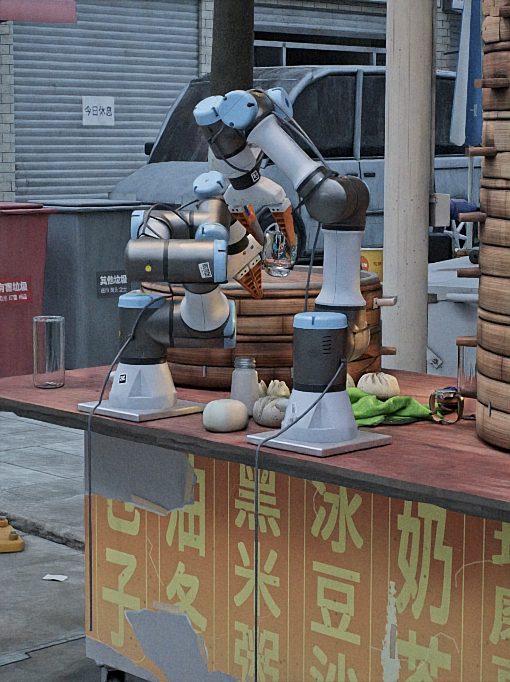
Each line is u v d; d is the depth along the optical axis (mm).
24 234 7824
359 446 2666
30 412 3150
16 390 3296
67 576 4464
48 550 4745
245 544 2963
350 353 2732
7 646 3845
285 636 2905
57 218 8153
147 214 2865
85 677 3612
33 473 5840
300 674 2884
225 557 3007
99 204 8150
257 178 2897
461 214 2701
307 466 2589
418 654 2672
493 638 2552
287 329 3263
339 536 2784
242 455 2717
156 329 2980
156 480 3138
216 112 2817
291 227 2944
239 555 2978
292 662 2897
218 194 3023
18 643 3869
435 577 2630
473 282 4933
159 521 3142
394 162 4106
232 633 3010
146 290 3419
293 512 2863
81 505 5130
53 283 8254
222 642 3033
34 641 3884
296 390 2695
